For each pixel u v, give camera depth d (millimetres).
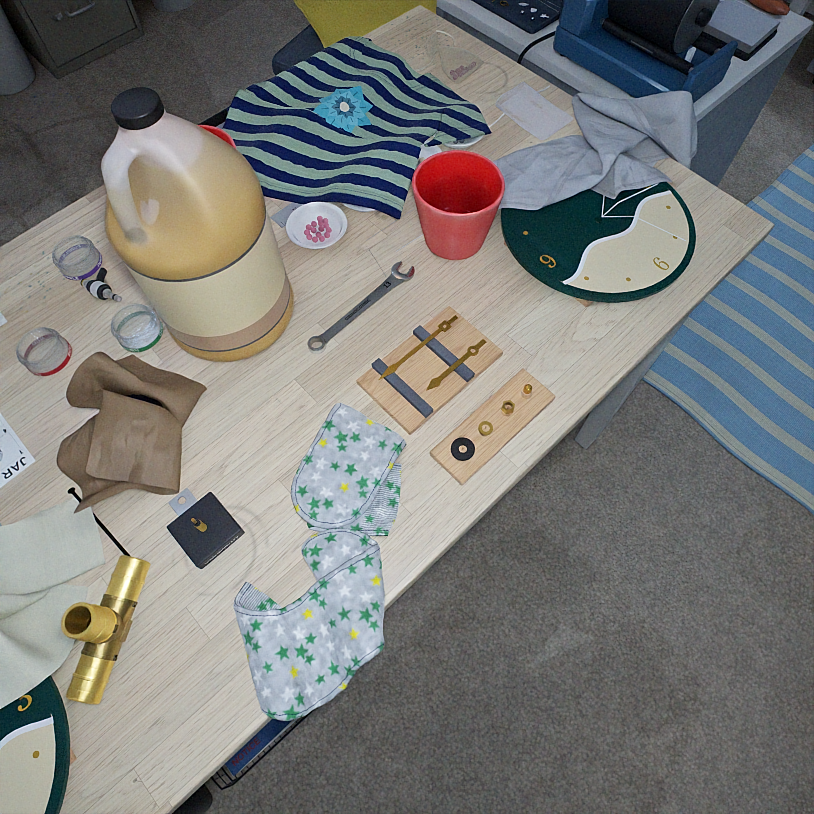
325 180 795
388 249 756
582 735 1177
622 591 1300
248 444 640
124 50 2169
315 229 759
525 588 1305
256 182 548
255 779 1147
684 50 838
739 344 1571
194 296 564
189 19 2249
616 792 1132
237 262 553
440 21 972
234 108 834
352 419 625
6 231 1779
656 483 1409
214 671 541
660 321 705
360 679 1227
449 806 1125
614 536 1354
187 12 2270
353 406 659
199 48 2165
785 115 1982
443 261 747
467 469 615
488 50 936
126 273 744
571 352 687
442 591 1304
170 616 562
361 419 628
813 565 1319
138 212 533
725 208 785
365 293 726
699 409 1487
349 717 1196
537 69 967
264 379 675
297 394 666
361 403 661
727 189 1828
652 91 843
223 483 621
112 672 540
